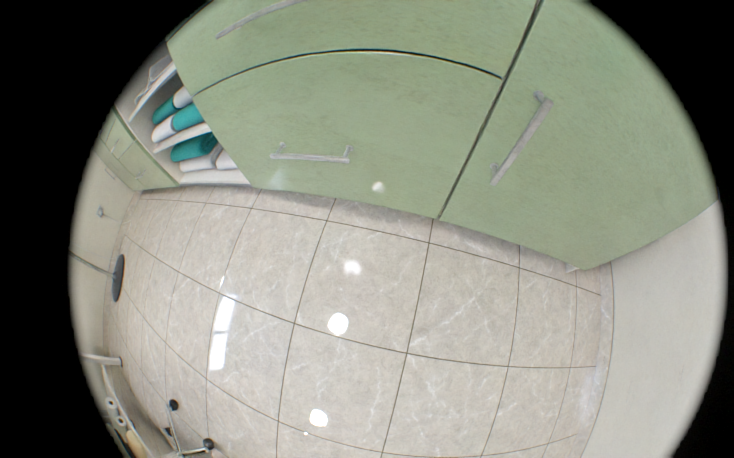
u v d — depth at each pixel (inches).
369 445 17.88
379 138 12.20
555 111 6.29
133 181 14.90
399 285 23.05
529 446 18.10
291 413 18.09
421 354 21.24
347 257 23.44
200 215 23.46
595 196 10.10
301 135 12.38
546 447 17.85
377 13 3.67
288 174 17.50
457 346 21.71
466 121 9.41
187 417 14.34
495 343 22.04
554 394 20.40
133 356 13.60
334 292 22.30
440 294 23.12
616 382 15.81
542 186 11.99
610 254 15.38
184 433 12.87
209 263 21.67
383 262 23.60
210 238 22.62
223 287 21.09
